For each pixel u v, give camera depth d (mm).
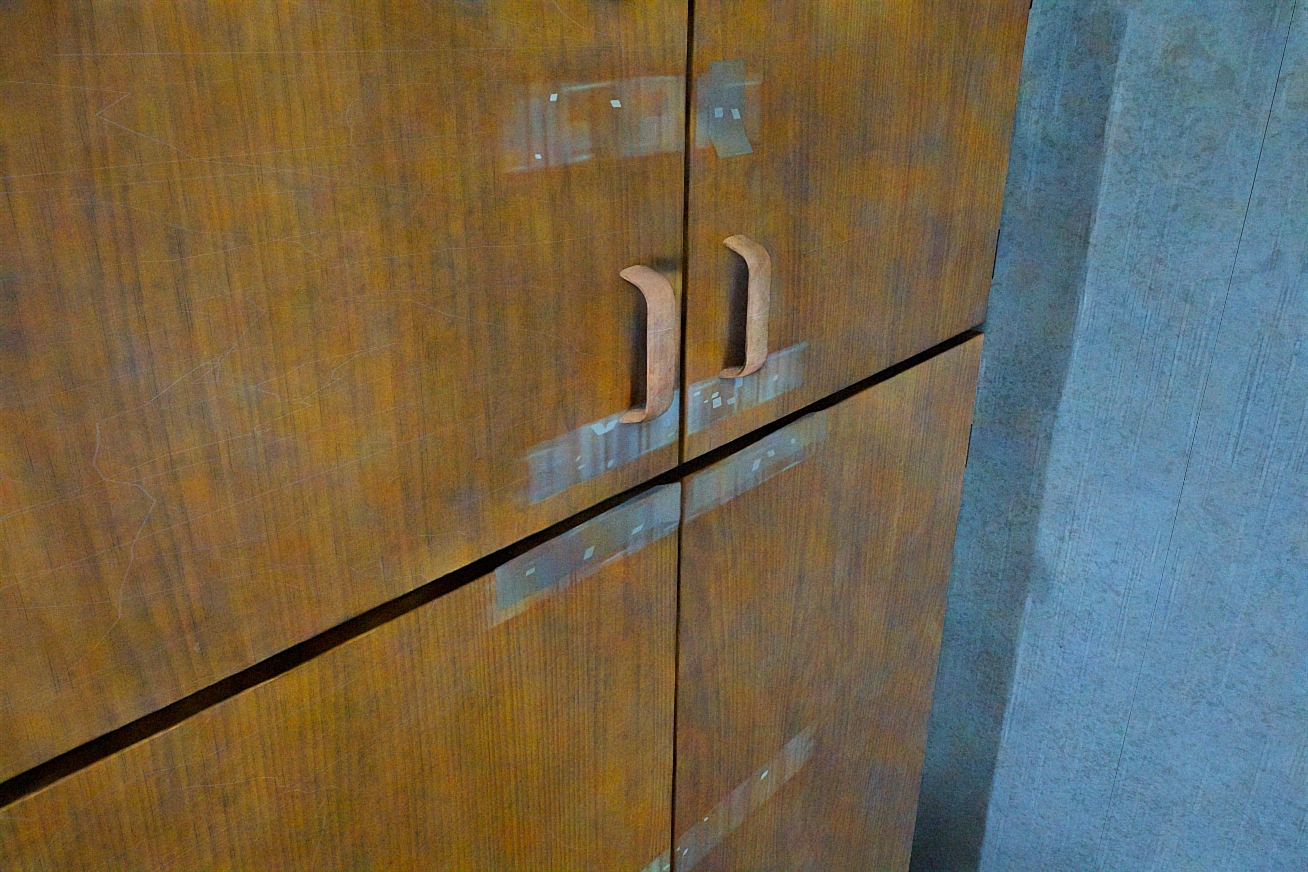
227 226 388
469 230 476
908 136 770
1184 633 1212
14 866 390
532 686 600
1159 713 1260
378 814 531
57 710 387
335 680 486
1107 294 1160
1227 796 1233
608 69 517
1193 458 1148
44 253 342
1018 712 1394
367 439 463
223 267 391
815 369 755
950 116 813
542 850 650
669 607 689
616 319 571
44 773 398
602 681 652
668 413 631
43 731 385
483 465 523
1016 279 1225
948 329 917
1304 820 1180
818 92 664
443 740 554
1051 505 1277
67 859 405
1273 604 1136
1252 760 1201
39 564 368
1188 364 1124
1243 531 1135
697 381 646
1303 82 983
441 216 462
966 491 1351
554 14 481
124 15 342
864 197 744
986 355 1278
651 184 564
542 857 652
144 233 365
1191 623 1203
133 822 424
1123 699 1287
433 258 465
